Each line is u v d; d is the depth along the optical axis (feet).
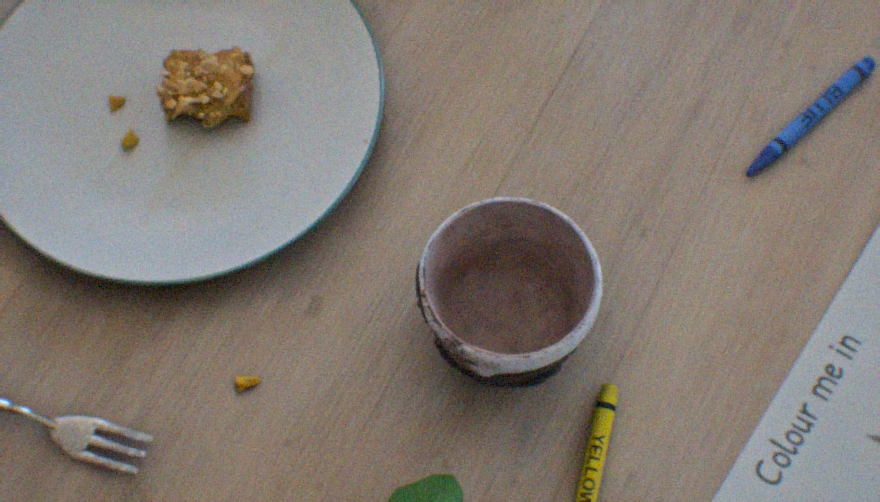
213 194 1.909
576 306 1.726
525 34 2.059
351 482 1.735
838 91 1.973
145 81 1.999
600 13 2.076
